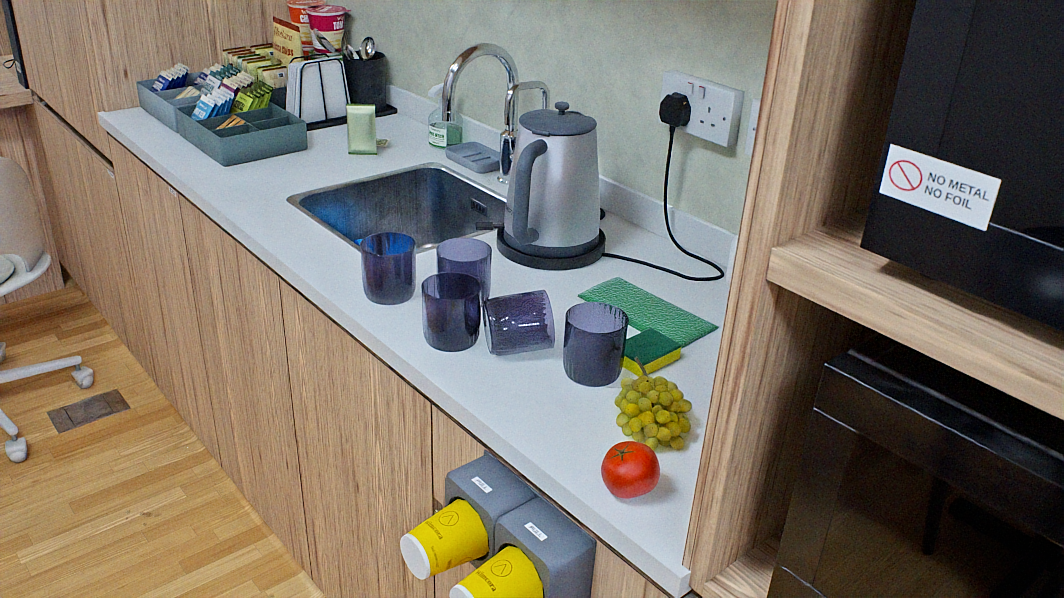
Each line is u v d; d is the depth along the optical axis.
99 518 2.133
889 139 0.621
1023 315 0.583
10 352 2.739
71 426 2.431
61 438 2.389
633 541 0.926
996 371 0.588
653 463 0.957
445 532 1.042
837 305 0.671
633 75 1.536
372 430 1.390
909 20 0.706
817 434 0.731
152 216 1.996
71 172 2.518
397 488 1.380
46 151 2.712
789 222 0.707
